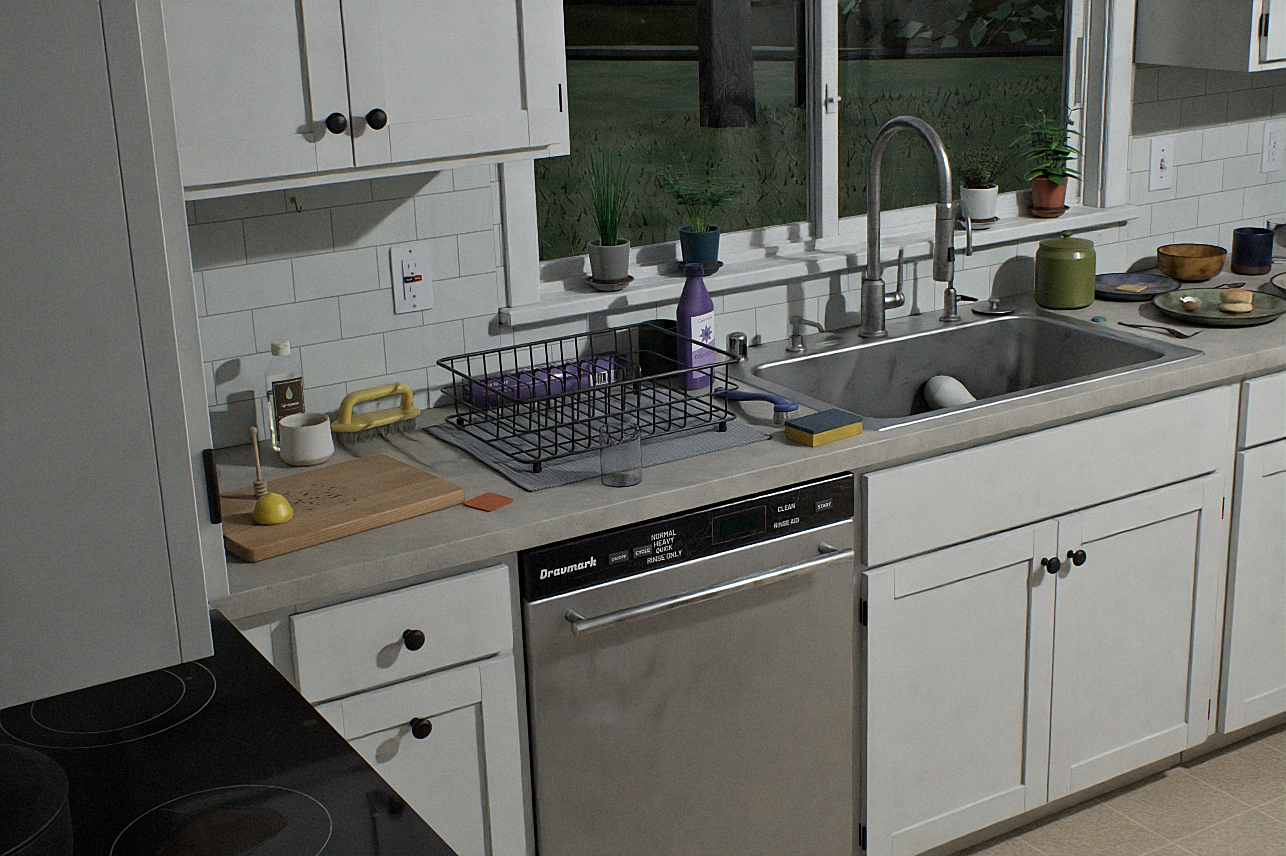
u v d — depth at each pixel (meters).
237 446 2.917
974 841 3.342
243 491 2.626
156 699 1.989
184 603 0.979
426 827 1.695
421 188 2.980
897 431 2.870
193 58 2.412
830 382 3.384
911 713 3.044
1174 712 3.427
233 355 2.877
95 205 0.900
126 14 0.886
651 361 3.205
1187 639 3.393
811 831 2.973
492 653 2.574
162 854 1.664
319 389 2.971
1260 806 3.444
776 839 2.935
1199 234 4.022
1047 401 3.004
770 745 2.877
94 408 0.925
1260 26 3.522
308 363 2.949
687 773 2.798
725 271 3.349
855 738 3.005
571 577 2.585
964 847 3.331
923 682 3.042
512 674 2.577
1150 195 3.908
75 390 0.918
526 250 3.104
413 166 2.635
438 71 2.606
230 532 2.457
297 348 2.933
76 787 1.797
